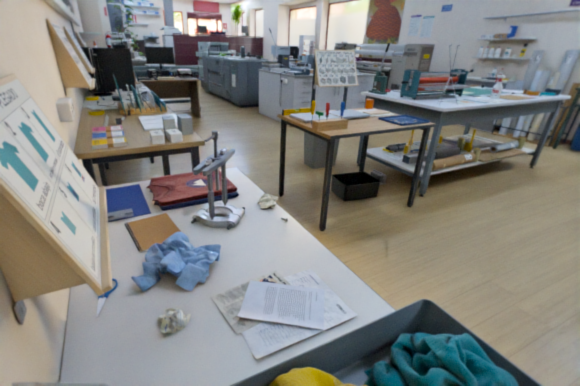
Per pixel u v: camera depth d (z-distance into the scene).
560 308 1.871
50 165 0.591
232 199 1.378
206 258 0.939
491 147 3.893
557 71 5.217
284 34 12.543
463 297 1.925
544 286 2.039
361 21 9.113
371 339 0.664
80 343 0.703
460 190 3.405
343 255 2.289
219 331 0.743
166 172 2.789
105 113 2.215
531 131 5.318
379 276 2.086
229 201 1.360
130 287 0.867
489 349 0.597
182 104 7.686
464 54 6.451
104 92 2.942
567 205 3.134
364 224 2.698
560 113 5.135
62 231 0.485
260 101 6.804
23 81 0.809
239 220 1.197
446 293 1.953
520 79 5.672
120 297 0.832
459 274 2.123
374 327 0.650
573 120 5.109
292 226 1.186
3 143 0.457
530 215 2.921
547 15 5.225
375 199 3.148
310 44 10.733
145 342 0.709
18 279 0.474
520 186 3.548
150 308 0.801
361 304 0.833
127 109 2.191
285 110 2.781
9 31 0.782
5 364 0.429
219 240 1.089
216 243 1.072
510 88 5.600
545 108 3.682
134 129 1.832
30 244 0.463
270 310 0.804
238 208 1.244
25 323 0.517
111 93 2.978
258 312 0.797
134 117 2.122
